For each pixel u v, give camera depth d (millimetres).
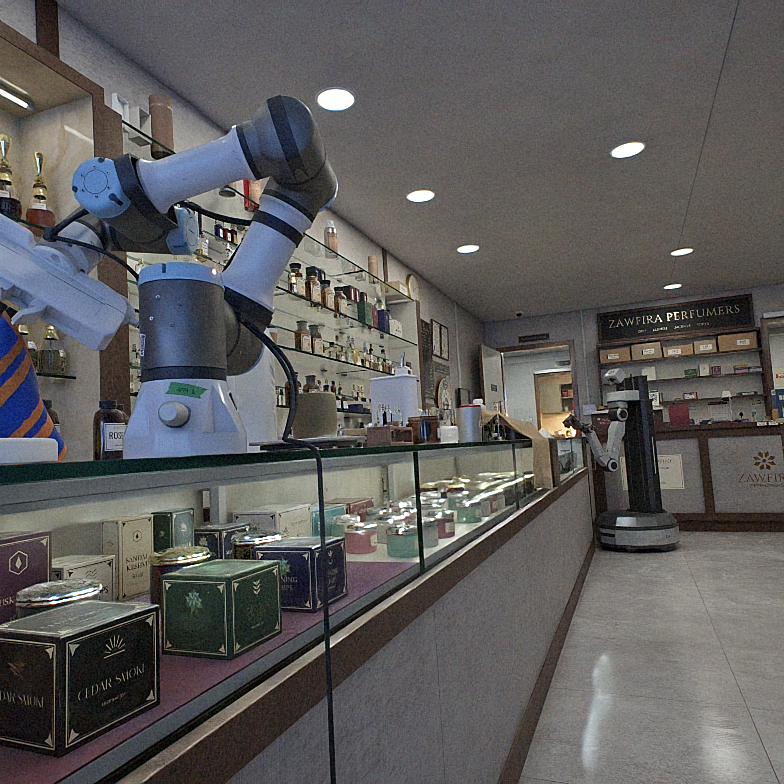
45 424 680
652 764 1646
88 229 786
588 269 6207
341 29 2486
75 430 1918
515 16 2473
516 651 1740
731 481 5284
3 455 394
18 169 2059
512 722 1614
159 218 743
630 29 2600
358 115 3115
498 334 8537
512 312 8050
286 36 2510
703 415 7529
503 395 8384
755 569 3831
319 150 728
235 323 726
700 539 4967
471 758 1245
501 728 1498
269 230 779
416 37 2559
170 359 637
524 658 1837
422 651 1036
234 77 2757
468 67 2778
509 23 2511
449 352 6866
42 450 423
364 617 851
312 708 693
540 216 4657
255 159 699
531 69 2824
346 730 763
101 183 686
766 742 1739
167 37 2484
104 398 1898
